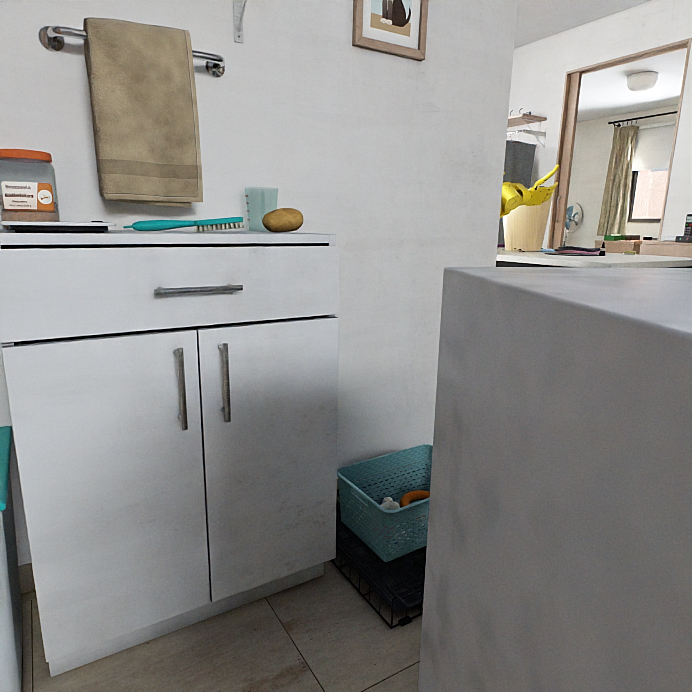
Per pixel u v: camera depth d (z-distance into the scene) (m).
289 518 1.159
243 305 0.998
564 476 0.197
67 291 0.837
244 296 0.995
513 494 0.241
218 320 0.978
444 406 0.343
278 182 1.358
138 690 0.990
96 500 0.931
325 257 1.068
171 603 1.051
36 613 1.179
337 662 1.060
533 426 0.221
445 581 0.345
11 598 0.897
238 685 1.004
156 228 1.037
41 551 0.900
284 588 1.267
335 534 1.238
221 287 0.928
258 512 1.113
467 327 0.298
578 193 7.727
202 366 0.981
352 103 1.420
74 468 0.900
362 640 1.117
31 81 1.046
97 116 1.019
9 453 0.989
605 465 0.172
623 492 0.163
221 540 1.081
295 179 1.381
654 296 0.208
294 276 1.041
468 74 1.601
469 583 0.300
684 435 0.138
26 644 1.093
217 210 1.292
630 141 6.857
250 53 1.254
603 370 0.173
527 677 0.229
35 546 0.894
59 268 0.825
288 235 1.036
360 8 1.354
